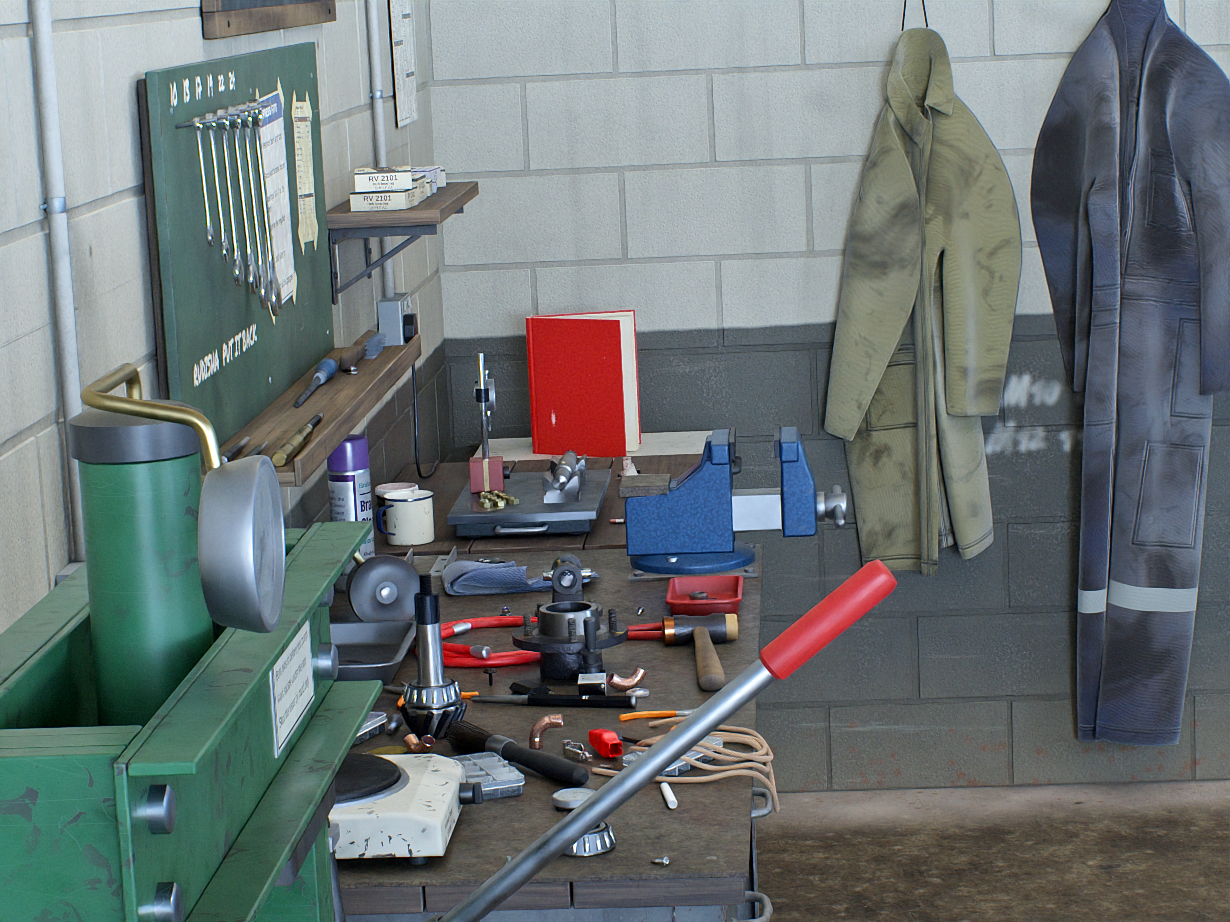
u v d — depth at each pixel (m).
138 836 1.551
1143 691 6.293
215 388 3.691
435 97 6.286
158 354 3.520
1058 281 6.265
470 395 6.392
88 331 3.199
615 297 6.337
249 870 1.741
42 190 3.027
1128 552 6.238
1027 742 6.450
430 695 3.611
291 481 3.496
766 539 6.408
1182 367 6.219
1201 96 6.138
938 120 6.146
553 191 6.306
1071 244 6.239
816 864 5.986
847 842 6.124
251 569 1.660
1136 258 6.176
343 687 2.177
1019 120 6.222
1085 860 5.928
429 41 6.269
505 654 4.014
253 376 3.948
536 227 6.321
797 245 6.294
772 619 6.441
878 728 6.466
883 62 6.221
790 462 4.489
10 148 2.910
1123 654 6.274
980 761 6.465
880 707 6.458
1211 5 6.157
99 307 3.253
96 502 1.814
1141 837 6.061
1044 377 6.311
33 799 1.556
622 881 3.061
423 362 6.007
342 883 3.075
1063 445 6.335
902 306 6.189
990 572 6.392
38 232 3.018
